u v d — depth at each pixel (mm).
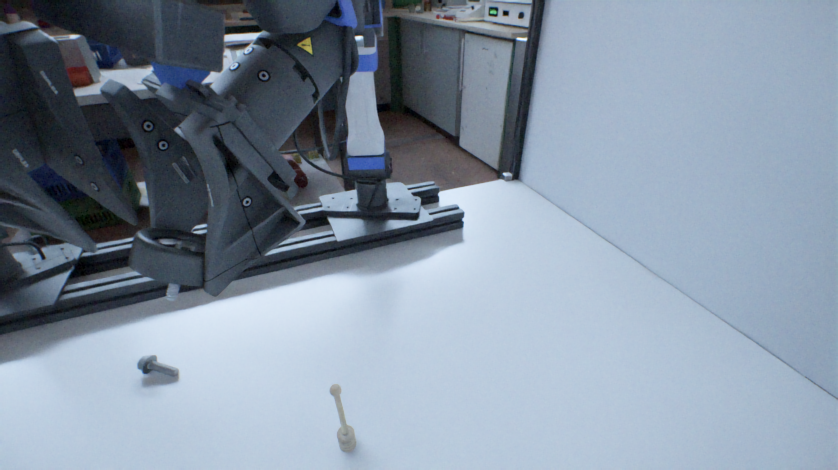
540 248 777
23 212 256
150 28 158
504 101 2482
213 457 451
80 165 269
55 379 545
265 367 554
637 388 514
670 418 479
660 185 658
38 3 206
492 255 762
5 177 225
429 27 3097
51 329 623
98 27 179
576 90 783
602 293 666
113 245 748
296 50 261
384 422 482
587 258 747
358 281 705
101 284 653
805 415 478
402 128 3666
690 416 480
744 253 560
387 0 4067
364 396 512
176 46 164
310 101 279
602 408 491
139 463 447
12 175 228
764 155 511
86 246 263
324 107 1735
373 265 743
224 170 216
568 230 829
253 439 468
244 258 276
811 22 441
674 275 671
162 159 269
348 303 658
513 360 555
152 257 246
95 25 180
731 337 581
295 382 532
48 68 236
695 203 610
